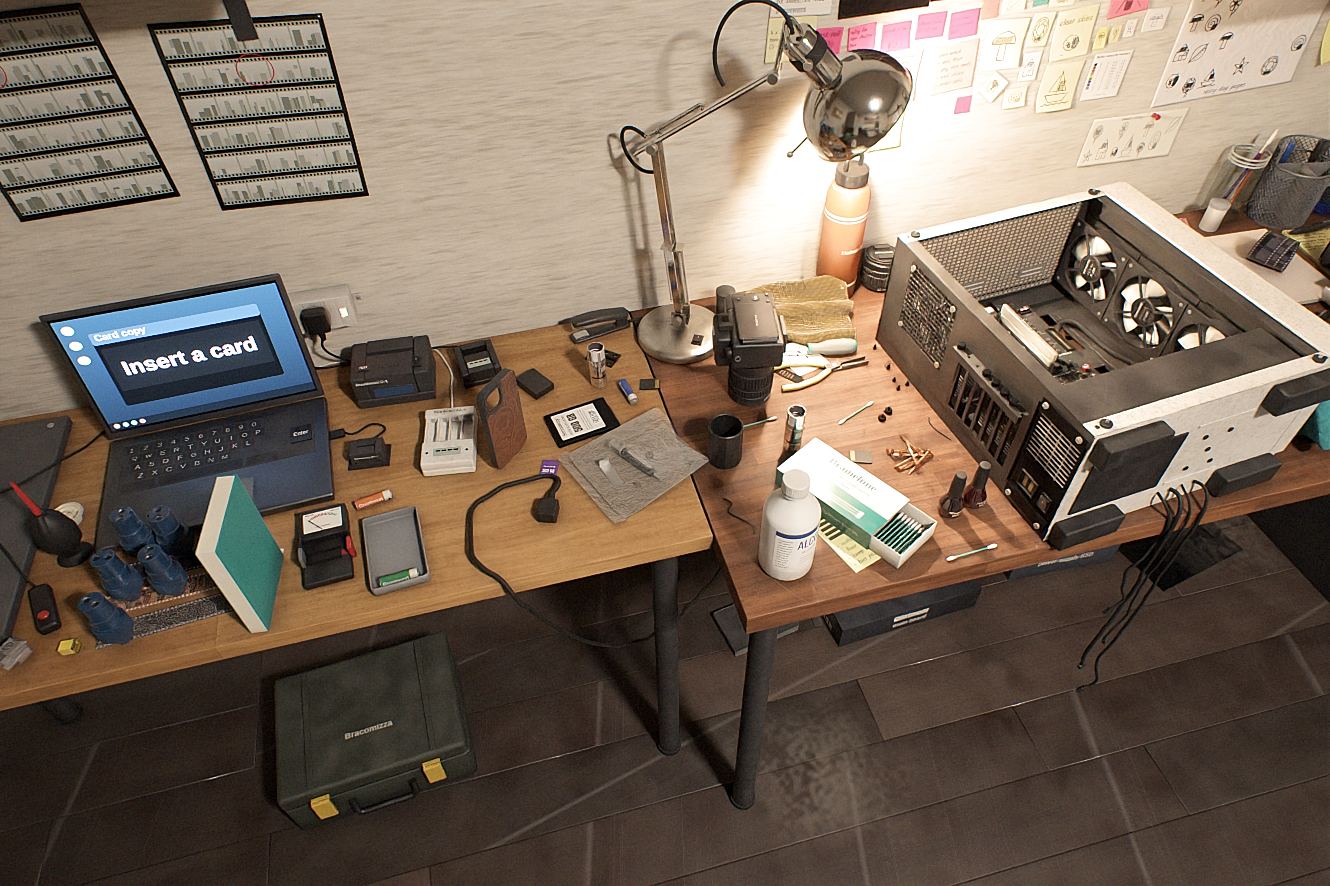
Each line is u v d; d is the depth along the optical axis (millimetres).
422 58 1157
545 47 1188
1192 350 1143
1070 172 1587
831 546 1174
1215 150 1641
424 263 1375
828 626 1942
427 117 1214
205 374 1293
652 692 1845
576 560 1167
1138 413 1051
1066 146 1542
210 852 1640
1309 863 1603
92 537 1206
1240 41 1479
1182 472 1177
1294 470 1256
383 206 1290
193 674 1891
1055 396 1073
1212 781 1704
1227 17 1438
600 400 1368
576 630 1949
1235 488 1213
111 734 1801
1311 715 1795
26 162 1125
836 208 1405
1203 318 1241
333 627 1119
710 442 1249
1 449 1298
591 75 1231
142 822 1680
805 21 1255
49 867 1628
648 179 1372
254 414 1345
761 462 1280
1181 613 1960
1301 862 1605
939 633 1932
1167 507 1184
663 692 1564
